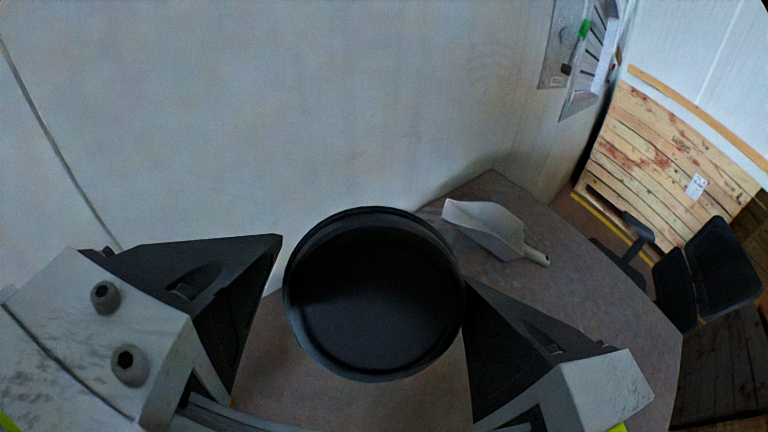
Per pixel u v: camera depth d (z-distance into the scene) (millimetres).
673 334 215
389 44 205
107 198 114
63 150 69
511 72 359
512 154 576
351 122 241
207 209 191
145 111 109
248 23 122
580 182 2006
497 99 382
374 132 267
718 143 947
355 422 204
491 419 53
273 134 196
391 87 242
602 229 1707
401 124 285
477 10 229
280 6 127
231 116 161
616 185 1657
